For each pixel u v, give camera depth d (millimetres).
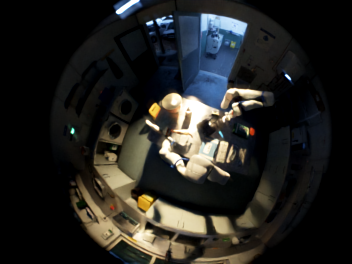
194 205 1490
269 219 467
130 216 666
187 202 1516
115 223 346
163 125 1005
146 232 578
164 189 1605
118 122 1586
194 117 1016
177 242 537
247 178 1583
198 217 1102
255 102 482
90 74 516
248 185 1532
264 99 453
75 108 460
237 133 911
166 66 2558
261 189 1230
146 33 991
